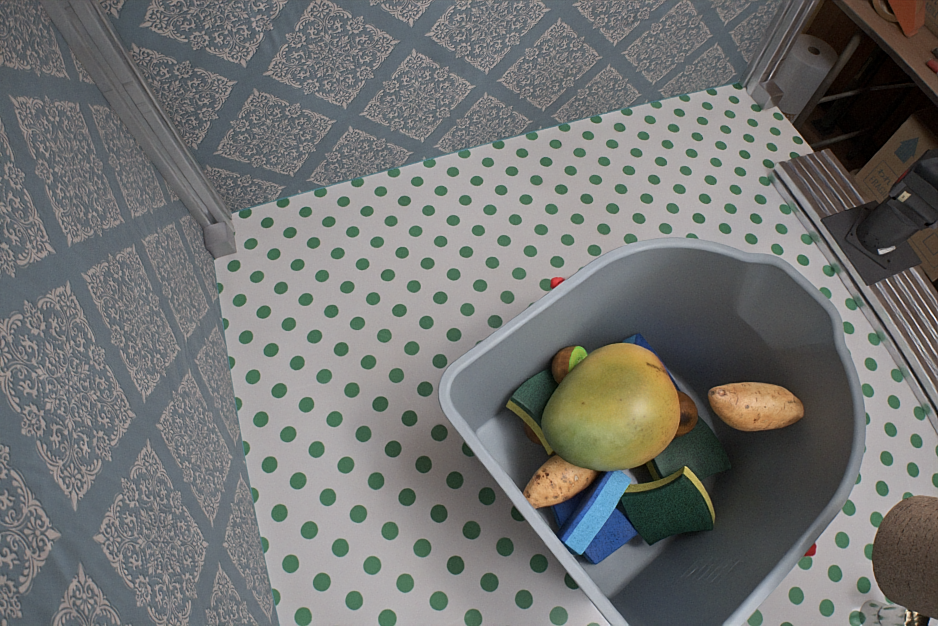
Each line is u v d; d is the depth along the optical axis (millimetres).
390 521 629
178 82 602
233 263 793
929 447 659
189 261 683
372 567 605
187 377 562
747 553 429
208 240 770
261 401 696
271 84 654
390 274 784
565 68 803
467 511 635
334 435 676
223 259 797
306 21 595
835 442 438
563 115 900
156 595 361
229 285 776
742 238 814
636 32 782
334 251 803
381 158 843
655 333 660
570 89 849
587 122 924
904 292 733
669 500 558
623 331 670
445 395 433
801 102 1682
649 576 559
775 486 499
